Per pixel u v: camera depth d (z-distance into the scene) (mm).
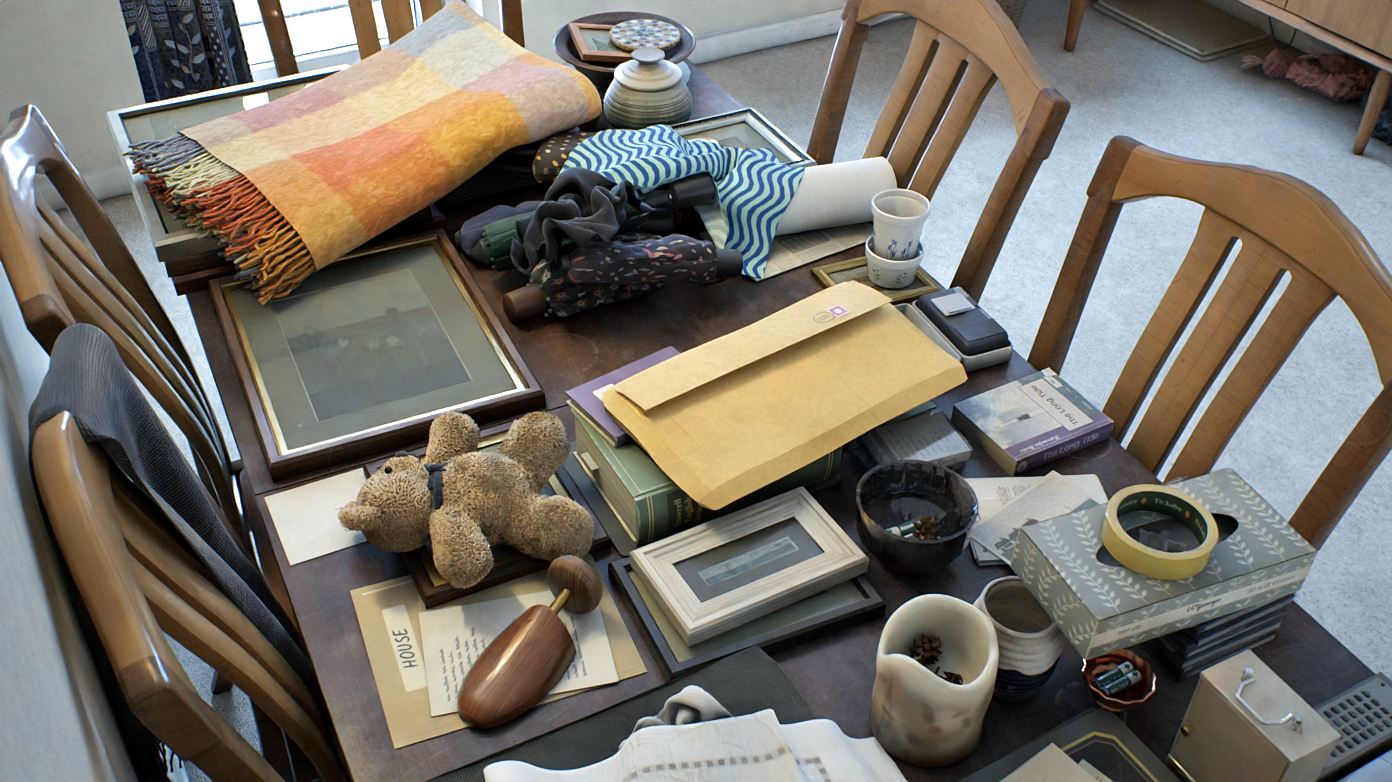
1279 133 3684
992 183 3442
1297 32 4099
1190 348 1446
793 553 1302
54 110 3148
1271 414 2722
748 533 1317
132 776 1161
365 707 1188
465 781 1101
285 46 2162
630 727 1147
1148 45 4126
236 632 1159
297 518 1372
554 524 1271
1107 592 1114
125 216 3260
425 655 1231
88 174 3265
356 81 1874
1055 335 1606
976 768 1147
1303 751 1013
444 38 1907
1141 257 3177
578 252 1546
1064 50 4086
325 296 1666
